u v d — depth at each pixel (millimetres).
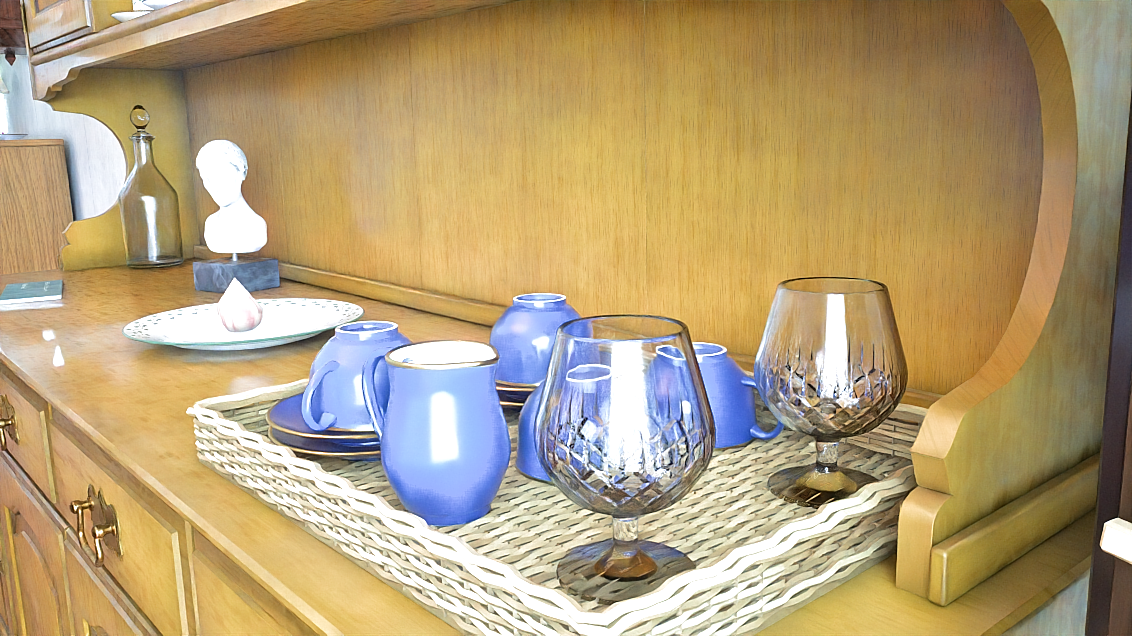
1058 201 507
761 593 423
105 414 803
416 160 1225
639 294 940
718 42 819
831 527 446
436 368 507
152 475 654
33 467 1071
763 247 813
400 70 1224
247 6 938
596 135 955
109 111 1761
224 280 1426
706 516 539
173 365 975
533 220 1054
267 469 584
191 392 867
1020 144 635
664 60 870
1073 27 474
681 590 383
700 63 838
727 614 406
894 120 703
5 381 1138
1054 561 489
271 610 554
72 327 1196
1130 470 309
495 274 1125
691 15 838
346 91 1342
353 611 456
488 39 1071
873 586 467
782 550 422
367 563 494
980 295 671
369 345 632
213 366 966
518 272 1089
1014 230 647
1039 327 497
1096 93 502
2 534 1369
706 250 864
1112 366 311
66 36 1476
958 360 691
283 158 1536
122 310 1310
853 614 441
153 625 799
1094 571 325
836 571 471
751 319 835
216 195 1415
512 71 1045
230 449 621
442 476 513
